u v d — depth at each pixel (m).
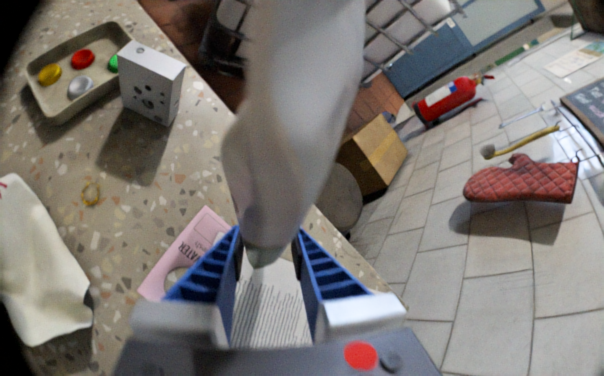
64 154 0.128
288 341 0.212
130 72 0.136
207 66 1.136
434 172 0.848
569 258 0.242
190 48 1.139
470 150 0.761
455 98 1.056
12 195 0.072
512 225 0.399
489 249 0.408
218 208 0.215
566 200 0.267
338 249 0.289
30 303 0.076
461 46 1.925
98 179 0.148
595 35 0.453
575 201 0.291
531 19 1.303
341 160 1.047
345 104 0.050
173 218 0.185
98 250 0.134
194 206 0.201
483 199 0.452
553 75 0.608
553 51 0.719
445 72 2.357
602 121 0.291
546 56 0.751
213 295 0.073
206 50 1.098
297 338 0.218
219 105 0.246
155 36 0.210
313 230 0.275
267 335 0.202
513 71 0.956
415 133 1.407
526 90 0.719
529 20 1.395
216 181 0.221
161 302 0.056
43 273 0.088
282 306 0.222
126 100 0.167
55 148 0.122
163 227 0.177
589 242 0.222
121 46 0.176
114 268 0.139
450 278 0.434
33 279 0.083
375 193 1.117
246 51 1.126
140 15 0.199
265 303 0.212
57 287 0.089
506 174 0.432
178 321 0.052
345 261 0.290
